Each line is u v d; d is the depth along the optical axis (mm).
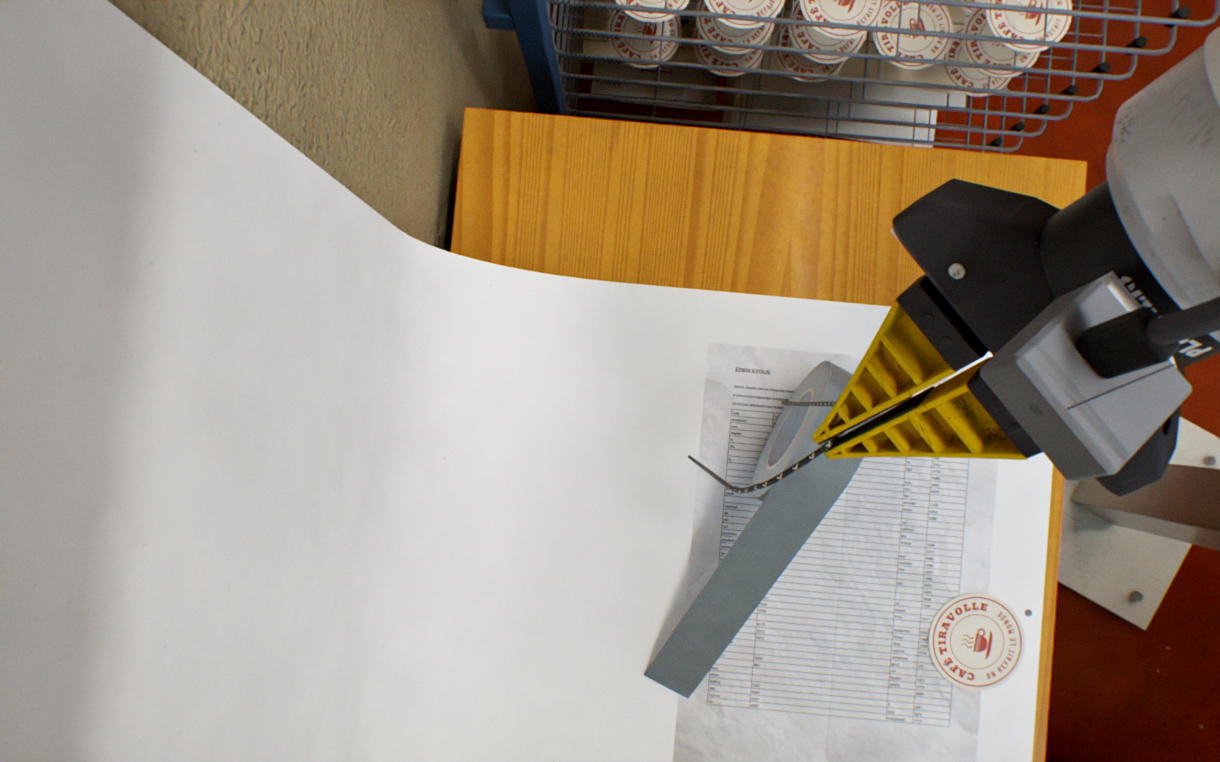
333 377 496
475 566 724
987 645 754
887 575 758
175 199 310
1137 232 207
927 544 759
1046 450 191
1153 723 1493
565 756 753
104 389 278
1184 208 190
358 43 537
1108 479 266
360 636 597
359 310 533
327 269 471
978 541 759
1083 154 1532
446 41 764
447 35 766
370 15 555
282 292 413
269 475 417
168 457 321
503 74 1074
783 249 772
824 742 753
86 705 283
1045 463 762
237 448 379
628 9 793
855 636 756
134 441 298
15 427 238
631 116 1092
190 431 336
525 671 748
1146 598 1489
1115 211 222
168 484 323
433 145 751
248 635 408
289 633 462
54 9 239
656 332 768
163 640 329
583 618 758
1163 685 1495
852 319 768
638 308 768
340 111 516
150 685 322
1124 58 1539
